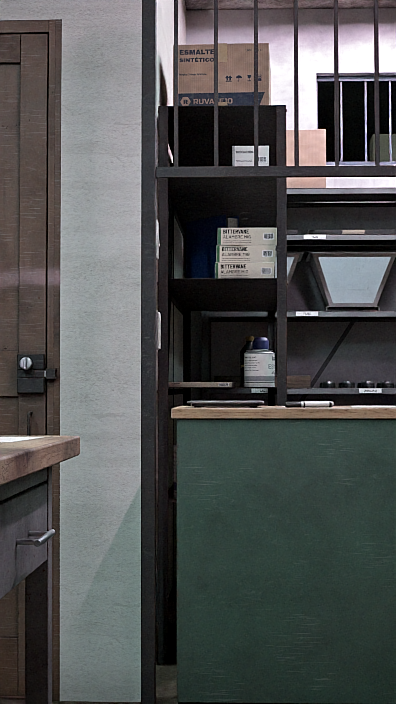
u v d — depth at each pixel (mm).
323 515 3278
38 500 2154
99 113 3639
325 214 6302
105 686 3587
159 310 4136
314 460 3283
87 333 3621
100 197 3631
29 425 3576
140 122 3633
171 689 3735
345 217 6298
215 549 3287
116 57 3642
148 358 3310
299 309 6293
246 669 3274
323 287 5948
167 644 4101
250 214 5182
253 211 5095
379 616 3263
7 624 3617
